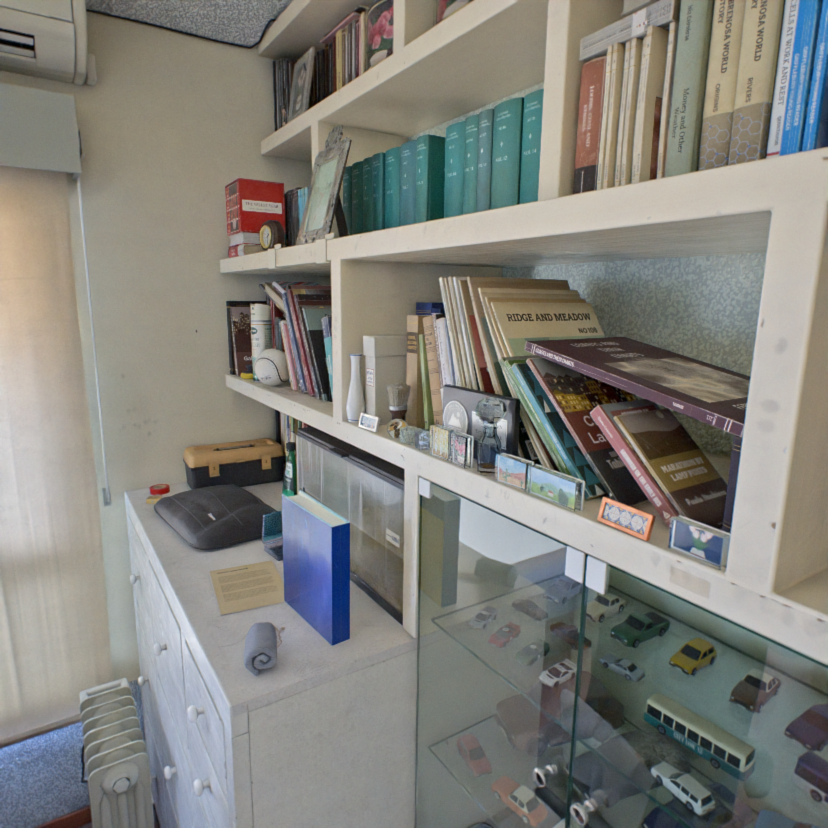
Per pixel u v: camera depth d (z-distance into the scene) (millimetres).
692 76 728
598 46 843
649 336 1139
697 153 748
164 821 1843
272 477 2044
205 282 1972
